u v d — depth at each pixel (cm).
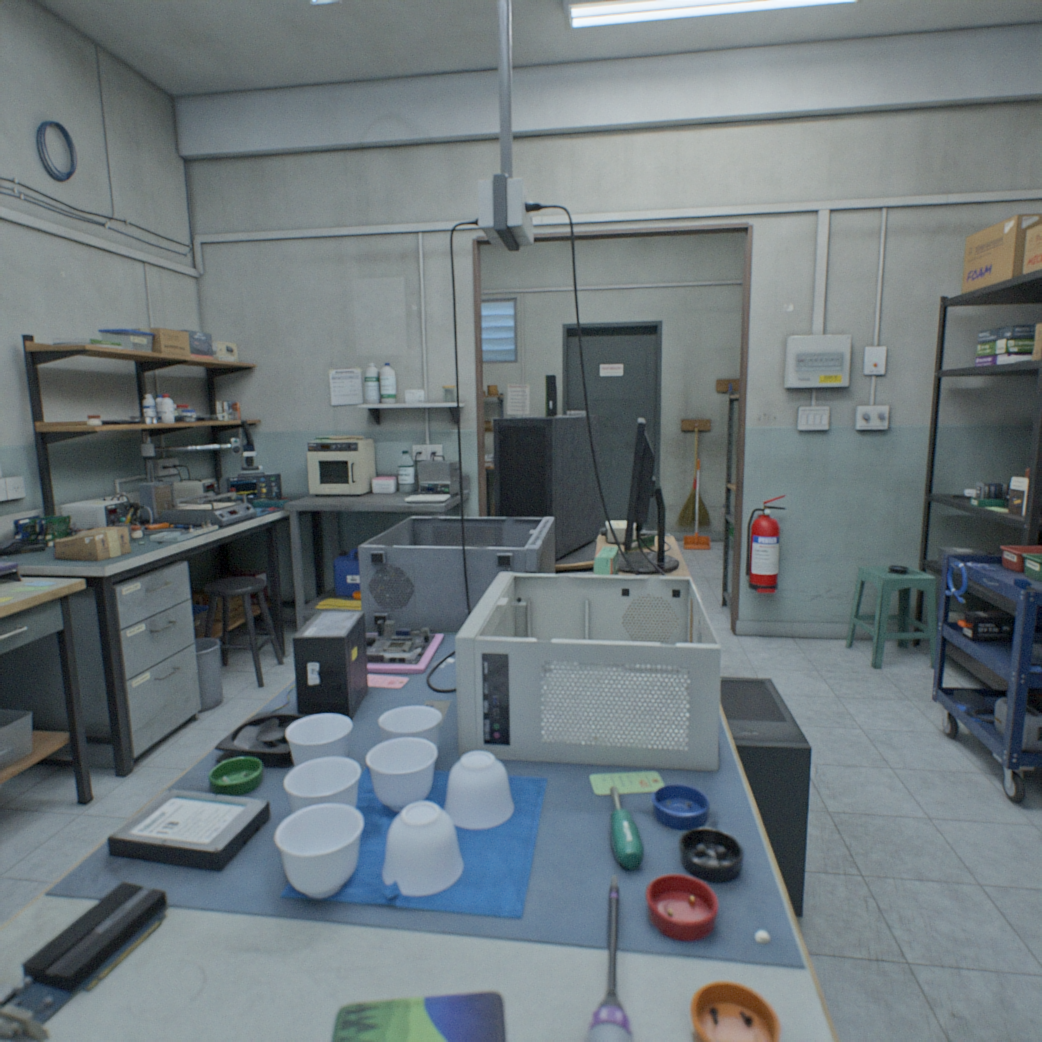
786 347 353.8
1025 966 156.3
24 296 279.2
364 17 298.9
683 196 350.6
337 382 391.5
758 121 340.3
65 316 300.1
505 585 125.7
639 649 94.1
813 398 356.2
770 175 343.3
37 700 248.4
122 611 239.9
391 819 85.2
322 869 69.1
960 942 163.5
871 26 312.1
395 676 130.9
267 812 85.0
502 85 129.7
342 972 62.6
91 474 315.7
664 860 77.0
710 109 335.7
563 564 209.7
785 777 164.4
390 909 70.1
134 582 245.8
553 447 203.7
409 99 354.9
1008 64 315.3
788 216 345.1
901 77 322.1
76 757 223.8
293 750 92.8
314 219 379.1
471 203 365.9
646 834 81.7
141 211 347.6
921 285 341.5
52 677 246.0
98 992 60.8
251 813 82.7
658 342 621.3
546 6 292.6
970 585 304.5
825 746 257.4
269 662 351.4
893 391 351.1
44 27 288.0
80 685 244.8
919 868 189.5
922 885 182.9
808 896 179.4
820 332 349.5
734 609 380.2
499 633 117.8
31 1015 57.2
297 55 330.1
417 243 373.2
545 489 208.4
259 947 65.6
